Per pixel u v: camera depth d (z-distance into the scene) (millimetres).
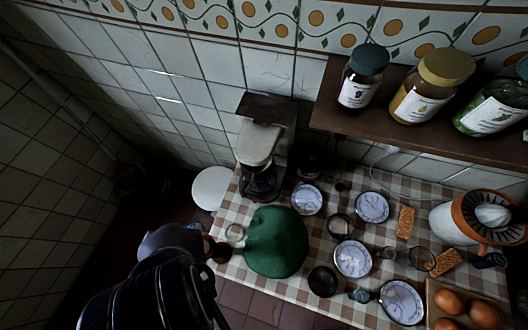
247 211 841
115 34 674
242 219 830
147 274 159
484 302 655
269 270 684
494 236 615
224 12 501
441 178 808
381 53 356
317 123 436
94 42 740
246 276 750
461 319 656
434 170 779
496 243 596
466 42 413
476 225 629
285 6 449
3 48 781
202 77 725
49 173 1167
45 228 1225
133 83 887
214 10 505
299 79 606
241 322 1337
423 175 826
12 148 1009
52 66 975
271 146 598
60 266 1367
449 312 649
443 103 357
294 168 901
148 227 1614
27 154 1062
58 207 1256
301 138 863
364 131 420
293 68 581
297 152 929
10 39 894
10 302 1181
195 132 1114
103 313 138
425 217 789
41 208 1178
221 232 815
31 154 1076
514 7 359
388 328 667
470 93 439
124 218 1654
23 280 1203
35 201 1144
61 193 1251
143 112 1098
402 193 830
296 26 479
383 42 452
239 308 1368
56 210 1251
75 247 1424
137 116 1160
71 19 682
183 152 1439
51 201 1214
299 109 716
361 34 451
